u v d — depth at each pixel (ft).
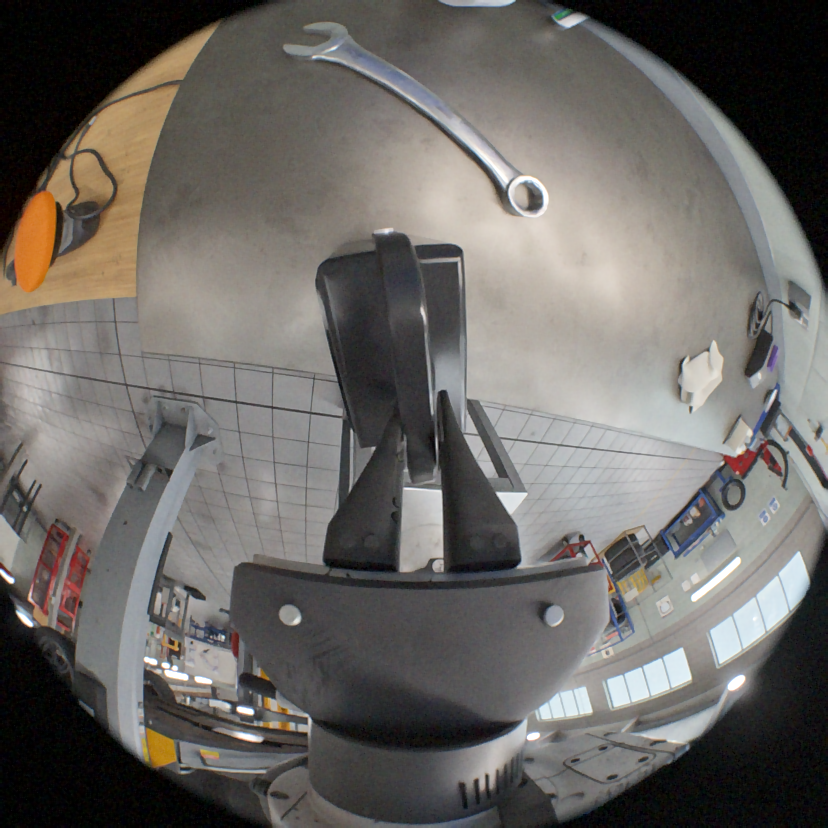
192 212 0.534
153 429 3.732
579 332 0.966
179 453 3.777
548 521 8.123
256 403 4.290
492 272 0.808
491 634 0.175
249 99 0.340
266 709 5.430
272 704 25.621
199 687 18.610
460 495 0.293
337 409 4.580
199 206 0.530
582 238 0.739
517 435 5.490
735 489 9.673
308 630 0.179
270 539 6.737
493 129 0.511
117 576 1.802
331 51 0.261
